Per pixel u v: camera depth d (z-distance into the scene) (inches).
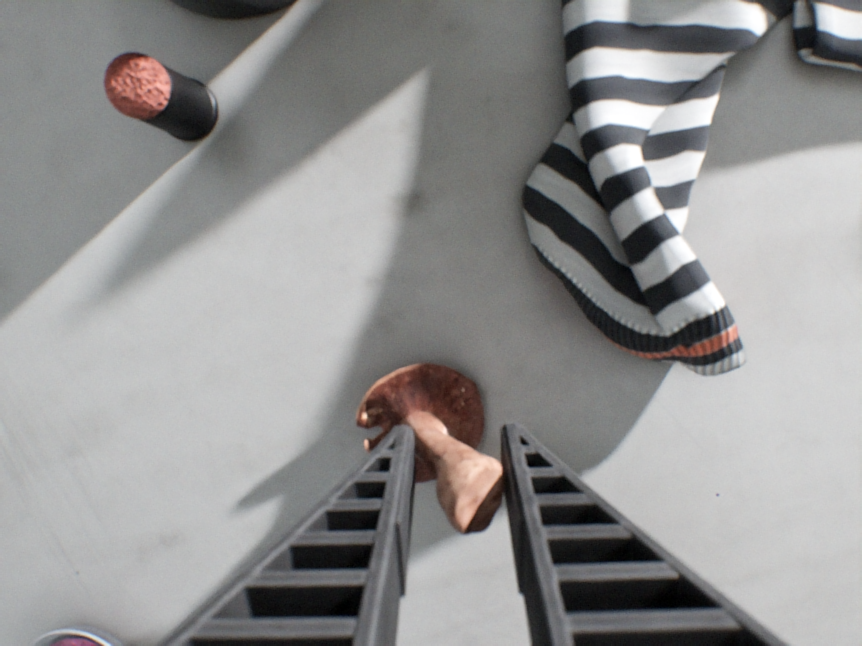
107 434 7.11
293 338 6.78
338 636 3.14
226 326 6.80
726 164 6.19
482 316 6.60
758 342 6.47
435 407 6.39
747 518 6.80
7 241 6.80
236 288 6.72
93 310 6.87
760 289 6.37
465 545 7.06
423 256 6.54
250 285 6.71
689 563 6.93
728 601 3.23
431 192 6.42
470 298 6.58
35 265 6.82
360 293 6.64
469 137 6.30
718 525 6.83
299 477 7.05
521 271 6.50
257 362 6.85
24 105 6.53
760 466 6.69
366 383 6.81
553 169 5.97
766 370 6.51
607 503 4.25
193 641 3.18
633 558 3.91
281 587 3.56
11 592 7.56
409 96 6.27
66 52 6.41
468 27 6.12
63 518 7.34
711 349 5.65
